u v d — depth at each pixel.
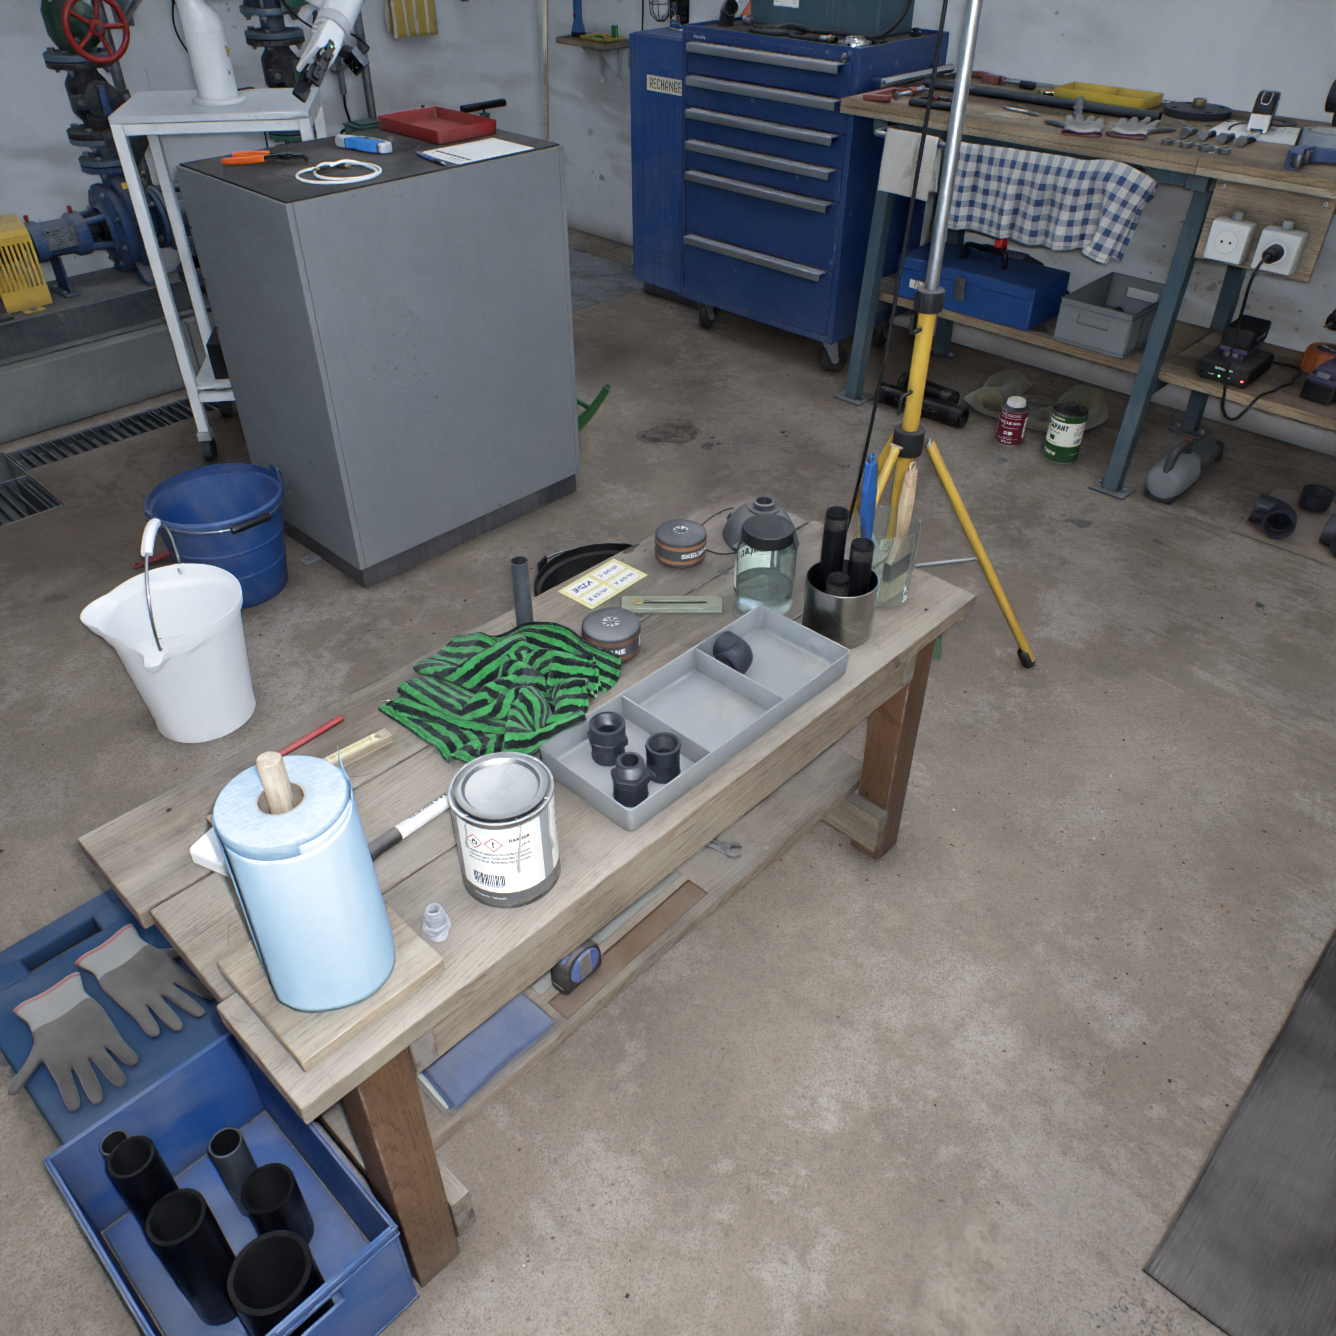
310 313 2.140
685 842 1.321
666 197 3.891
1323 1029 1.611
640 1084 1.539
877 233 3.141
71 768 2.058
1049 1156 1.457
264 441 2.564
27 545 2.707
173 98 2.710
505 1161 1.448
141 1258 1.342
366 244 2.165
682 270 3.782
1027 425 3.254
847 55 2.993
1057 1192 1.418
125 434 3.215
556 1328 1.286
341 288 2.166
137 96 2.729
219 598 2.149
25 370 3.118
